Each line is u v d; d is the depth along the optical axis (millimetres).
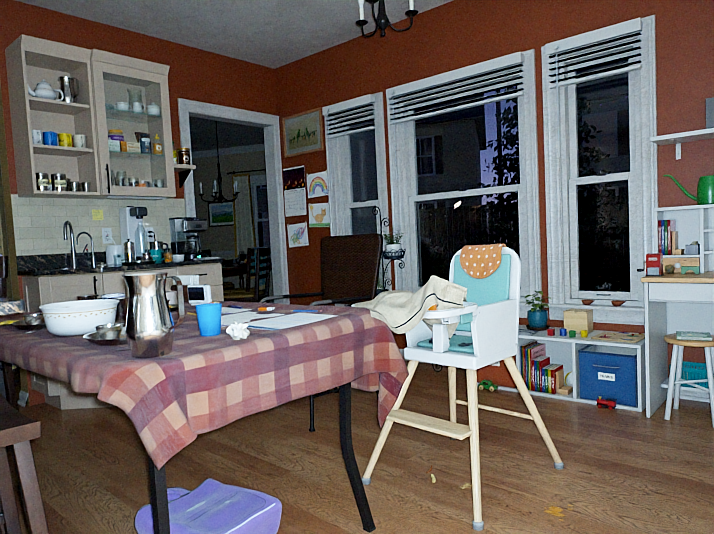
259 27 4188
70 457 2665
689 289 2644
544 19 3460
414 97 4066
